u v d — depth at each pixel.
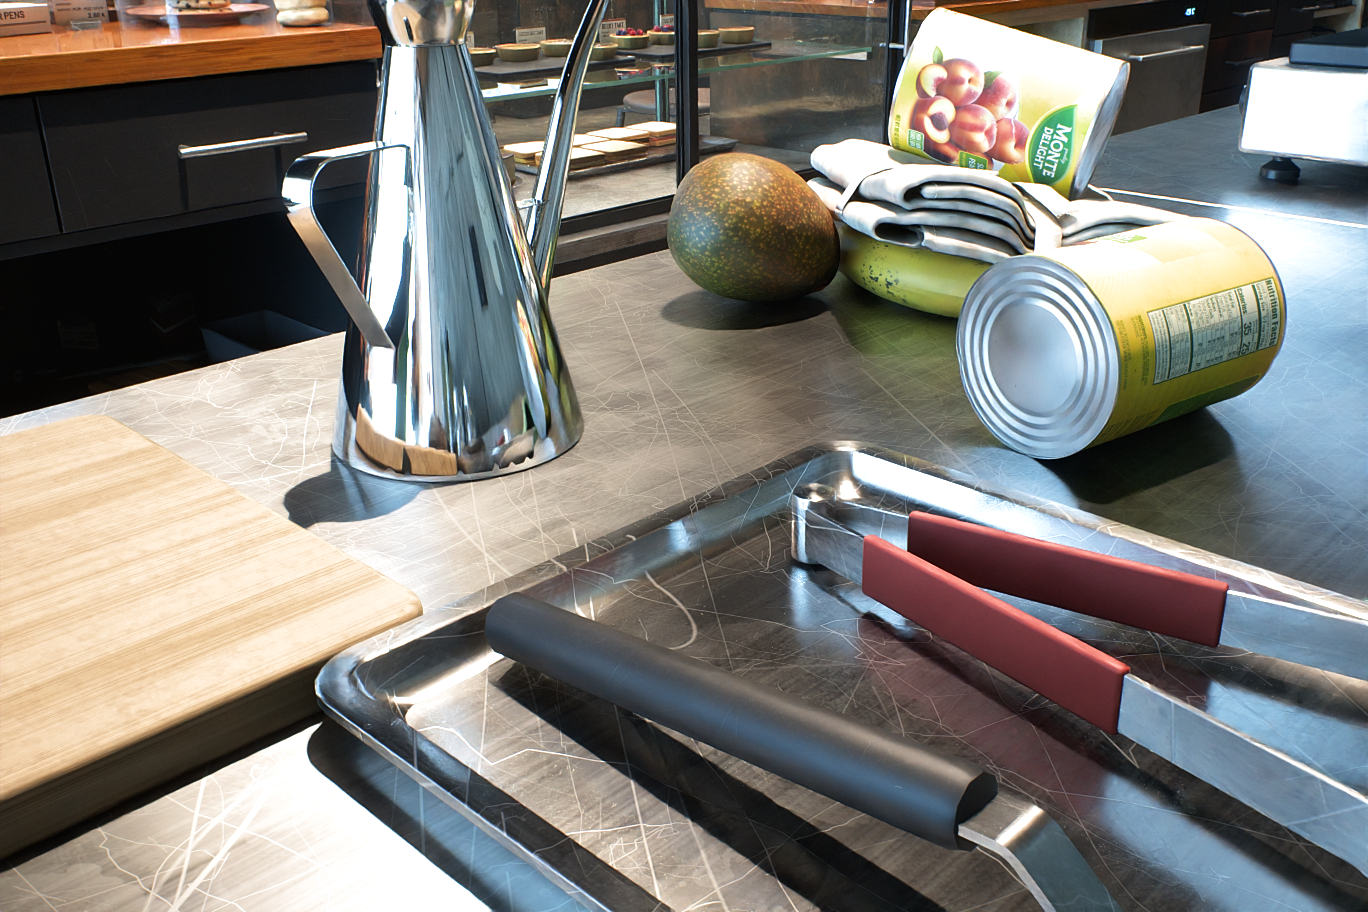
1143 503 0.448
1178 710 0.292
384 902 0.272
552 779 0.305
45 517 0.405
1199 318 0.467
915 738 0.318
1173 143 1.112
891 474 0.445
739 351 0.606
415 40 0.443
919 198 0.592
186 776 0.312
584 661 0.318
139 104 1.538
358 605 0.352
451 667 0.346
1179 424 0.515
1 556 0.381
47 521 0.403
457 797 0.279
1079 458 0.485
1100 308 0.443
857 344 0.613
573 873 0.256
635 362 0.593
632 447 0.499
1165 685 0.338
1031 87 0.640
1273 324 0.493
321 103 1.704
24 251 1.509
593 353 0.605
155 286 2.285
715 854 0.280
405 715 0.330
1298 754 0.311
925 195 0.586
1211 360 0.475
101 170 1.527
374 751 0.321
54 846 0.289
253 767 0.315
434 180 0.452
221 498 0.417
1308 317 0.645
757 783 0.303
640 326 0.644
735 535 0.419
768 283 0.645
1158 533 0.427
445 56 0.447
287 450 0.500
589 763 0.310
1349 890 0.268
